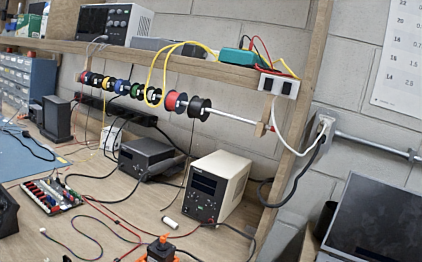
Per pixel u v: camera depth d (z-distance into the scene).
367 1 0.575
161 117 0.946
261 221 0.520
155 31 0.911
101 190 0.661
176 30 0.869
